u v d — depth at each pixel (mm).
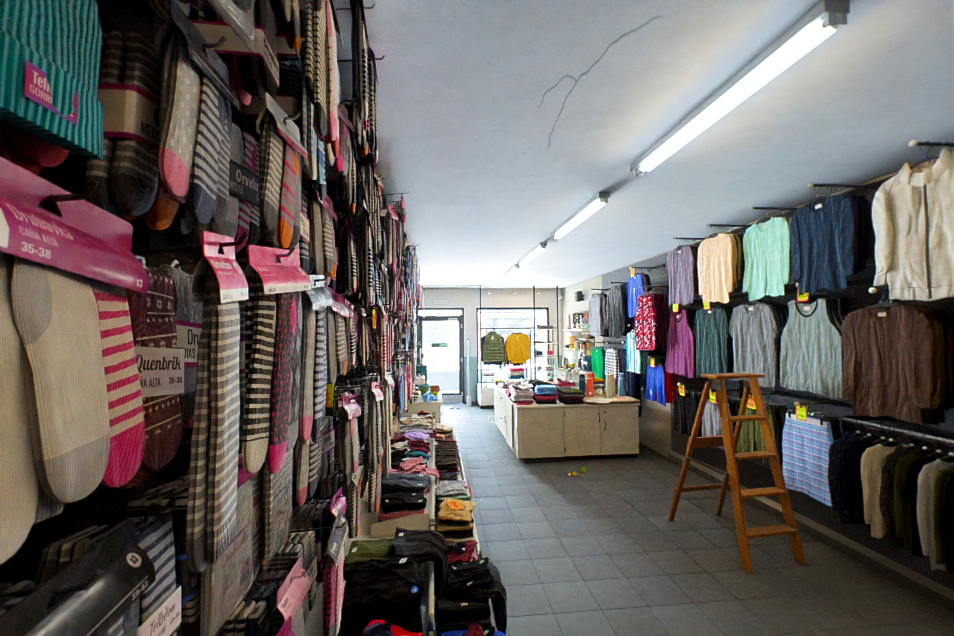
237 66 834
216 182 643
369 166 1696
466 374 9832
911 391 2397
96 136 433
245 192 849
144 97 555
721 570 2929
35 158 411
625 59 1592
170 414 544
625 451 5470
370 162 1705
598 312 6977
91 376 360
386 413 2121
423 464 3114
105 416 374
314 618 1584
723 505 4010
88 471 356
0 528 293
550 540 3372
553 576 2877
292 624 914
